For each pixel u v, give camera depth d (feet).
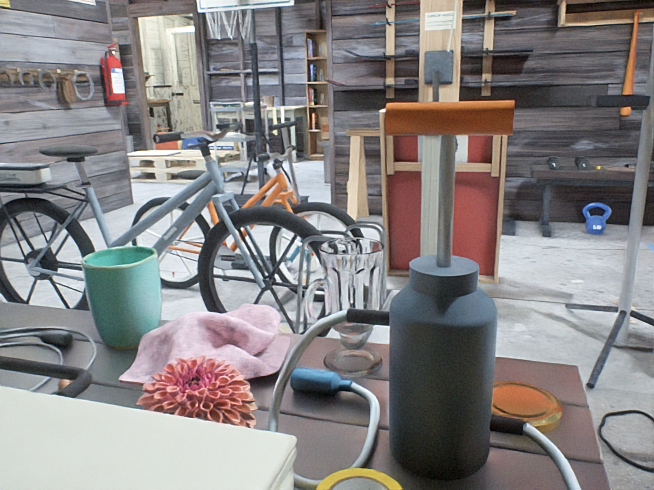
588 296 8.758
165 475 0.950
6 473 0.967
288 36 26.171
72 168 14.617
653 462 4.944
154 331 1.898
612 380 6.299
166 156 21.545
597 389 6.130
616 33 11.991
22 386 1.761
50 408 1.164
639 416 5.623
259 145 14.314
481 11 12.669
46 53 13.582
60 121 14.124
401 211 9.575
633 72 11.829
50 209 7.539
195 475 0.948
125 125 29.520
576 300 8.613
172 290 9.578
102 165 15.718
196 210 6.862
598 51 12.206
